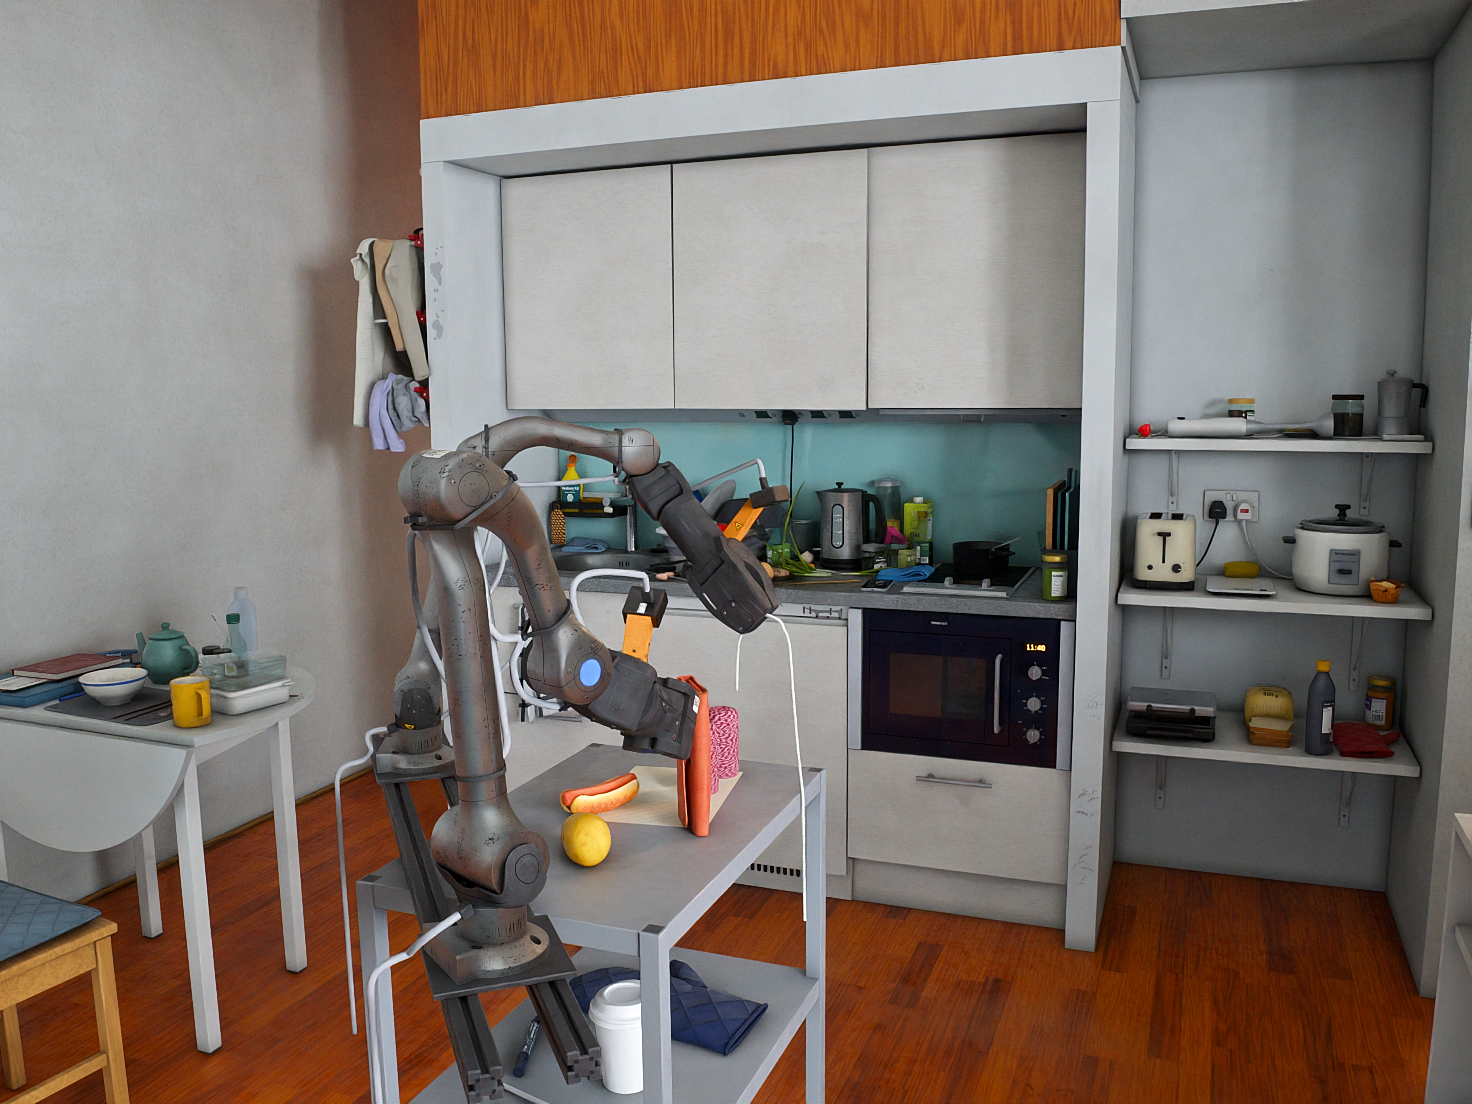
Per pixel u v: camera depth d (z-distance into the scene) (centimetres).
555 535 408.6
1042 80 284.6
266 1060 259.9
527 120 336.2
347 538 445.0
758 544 376.0
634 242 362.2
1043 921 322.0
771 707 337.0
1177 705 318.7
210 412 380.1
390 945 315.5
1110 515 291.9
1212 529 343.2
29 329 318.0
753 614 169.2
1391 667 330.0
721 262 352.3
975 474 365.7
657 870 144.5
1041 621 306.7
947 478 369.0
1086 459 292.3
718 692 342.5
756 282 348.8
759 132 315.3
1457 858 162.2
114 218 342.0
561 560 395.6
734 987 182.1
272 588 409.4
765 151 341.6
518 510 109.9
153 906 317.7
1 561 313.1
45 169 319.8
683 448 400.3
